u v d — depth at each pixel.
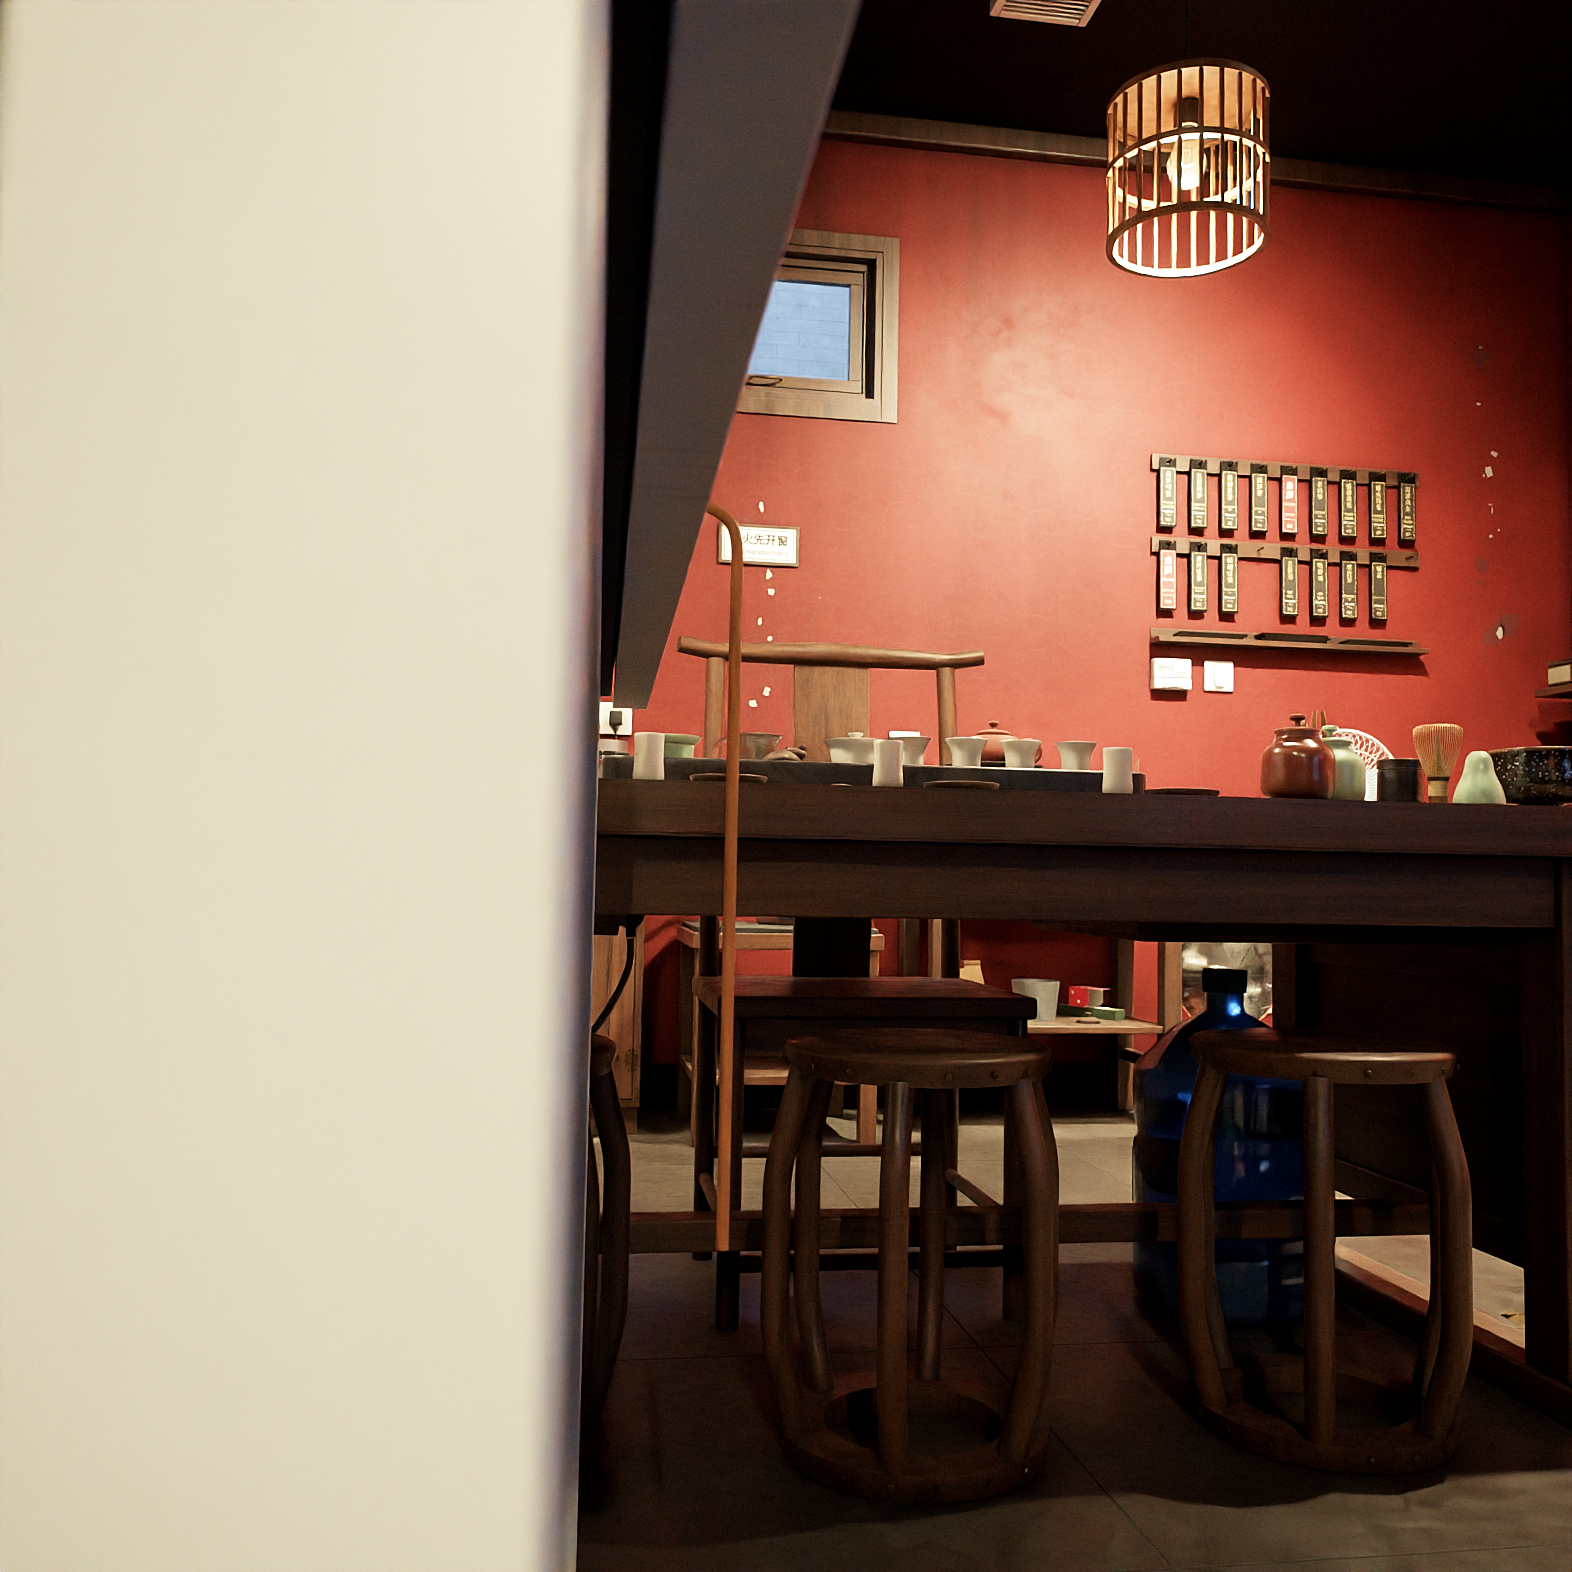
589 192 0.120
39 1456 0.107
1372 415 4.141
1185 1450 1.539
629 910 1.508
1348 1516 1.386
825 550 3.852
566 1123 0.125
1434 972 1.939
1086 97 3.809
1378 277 4.171
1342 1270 2.108
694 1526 1.338
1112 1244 2.407
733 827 0.785
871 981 2.249
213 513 0.113
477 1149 0.113
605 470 0.561
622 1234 1.541
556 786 0.116
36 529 0.111
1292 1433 1.516
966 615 3.905
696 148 0.279
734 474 3.824
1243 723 4.017
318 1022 0.112
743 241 0.319
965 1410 1.607
